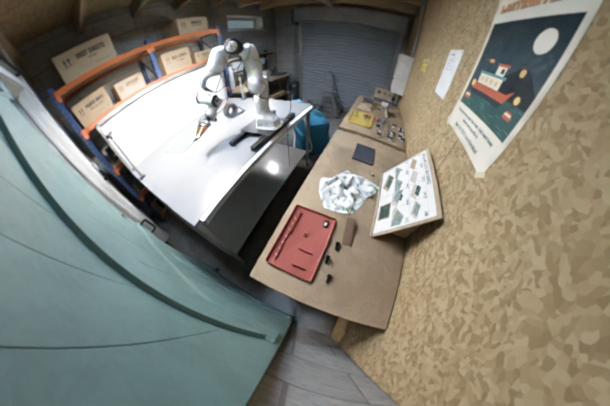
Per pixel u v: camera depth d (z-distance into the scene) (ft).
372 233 2.191
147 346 0.294
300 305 4.133
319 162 3.064
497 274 0.485
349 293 1.784
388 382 0.827
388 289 1.780
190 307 0.868
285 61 9.240
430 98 2.246
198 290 1.444
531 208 0.333
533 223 0.307
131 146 2.896
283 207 5.996
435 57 1.857
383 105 5.181
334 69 8.570
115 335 0.207
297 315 3.963
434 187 1.588
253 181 5.718
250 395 0.371
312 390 0.706
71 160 1.108
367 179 2.845
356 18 4.659
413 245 1.900
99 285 0.313
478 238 0.772
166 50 2.941
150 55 2.064
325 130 6.643
